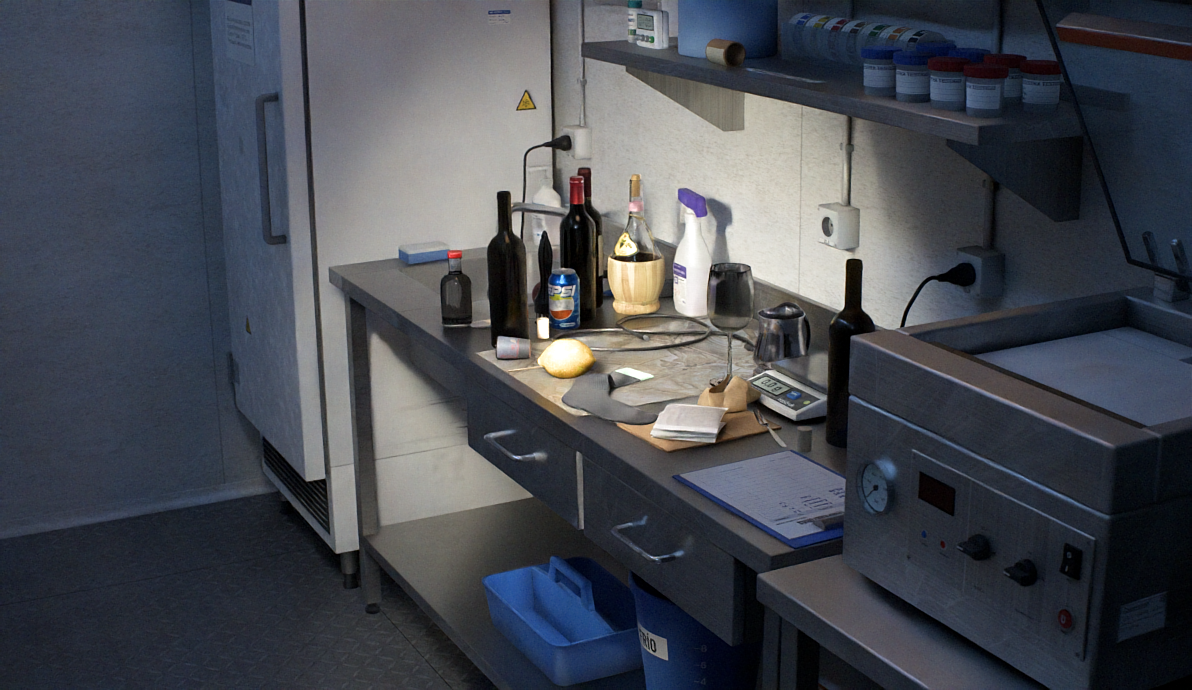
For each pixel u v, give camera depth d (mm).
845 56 2880
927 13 2847
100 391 4703
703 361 3158
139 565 4463
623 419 2815
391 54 3973
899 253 3024
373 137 4006
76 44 4429
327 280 4043
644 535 2635
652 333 3342
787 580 2201
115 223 4604
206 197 4707
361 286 3758
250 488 4987
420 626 4100
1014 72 2627
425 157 4080
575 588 3709
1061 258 2629
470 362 3196
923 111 2414
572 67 4130
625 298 3480
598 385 2993
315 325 4063
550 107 4200
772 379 2932
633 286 3457
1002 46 2683
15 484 4651
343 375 4124
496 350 3171
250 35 4065
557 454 2898
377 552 4012
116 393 4726
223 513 4827
